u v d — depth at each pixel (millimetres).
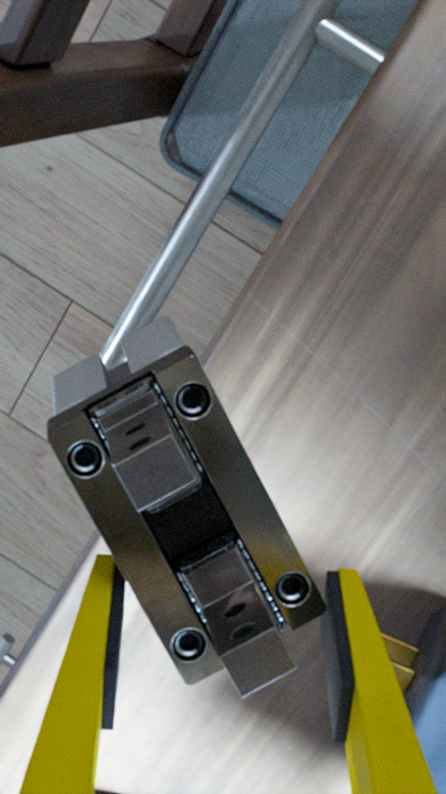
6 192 1180
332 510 385
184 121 651
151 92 641
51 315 1207
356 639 219
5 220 1189
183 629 231
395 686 209
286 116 632
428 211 353
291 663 211
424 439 372
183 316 1180
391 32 610
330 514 386
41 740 191
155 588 229
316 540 389
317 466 382
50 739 192
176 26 676
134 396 220
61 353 1217
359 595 231
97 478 224
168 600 229
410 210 354
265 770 418
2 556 1298
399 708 204
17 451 1258
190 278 1168
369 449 377
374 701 205
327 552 389
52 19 520
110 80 592
